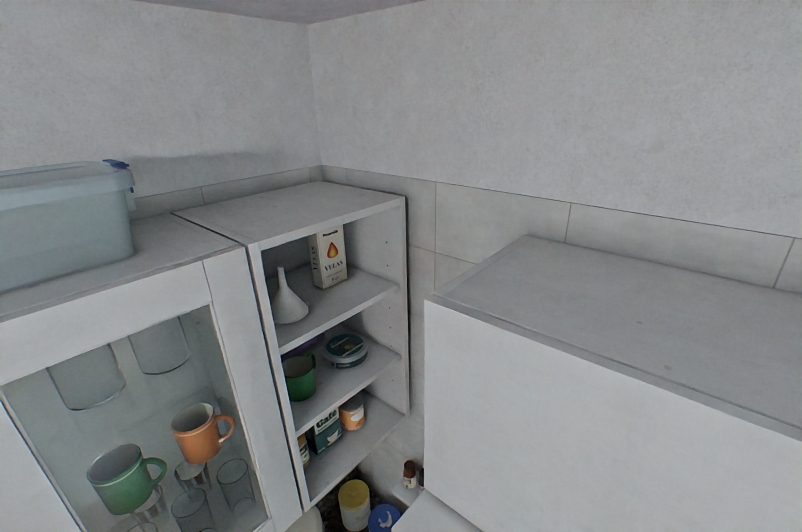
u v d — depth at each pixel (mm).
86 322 478
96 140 696
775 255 523
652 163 585
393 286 978
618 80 578
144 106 739
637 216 618
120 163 576
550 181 696
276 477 811
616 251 657
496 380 490
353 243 1058
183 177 827
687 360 393
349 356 1021
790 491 316
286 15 840
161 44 734
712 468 352
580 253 661
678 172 568
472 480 592
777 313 473
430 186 869
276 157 985
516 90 681
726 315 470
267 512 823
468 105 750
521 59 657
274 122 956
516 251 673
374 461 1491
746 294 518
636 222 622
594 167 641
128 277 519
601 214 653
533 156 701
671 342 422
